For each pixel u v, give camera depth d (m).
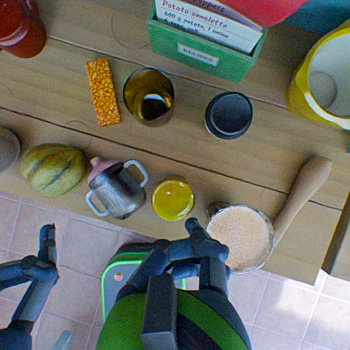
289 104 0.342
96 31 0.349
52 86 0.358
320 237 0.363
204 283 0.139
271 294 1.282
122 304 0.117
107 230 1.283
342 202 0.358
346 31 0.260
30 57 0.352
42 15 0.350
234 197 0.363
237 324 0.104
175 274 0.174
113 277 1.034
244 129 0.250
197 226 0.211
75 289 1.318
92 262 1.301
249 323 1.300
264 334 1.302
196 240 0.172
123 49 0.350
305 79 0.264
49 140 0.365
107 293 1.041
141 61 0.350
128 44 0.349
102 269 1.303
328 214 0.360
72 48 0.352
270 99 0.349
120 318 0.109
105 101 0.343
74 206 0.372
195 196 0.365
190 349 0.083
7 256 1.315
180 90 0.352
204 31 0.272
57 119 0.362
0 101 0.362
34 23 0.320
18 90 0.360
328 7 0.289
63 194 0.314
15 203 1.288
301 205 0.331
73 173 0.296
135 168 0.364
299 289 1.275
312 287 1.271
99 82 0.341
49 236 0.236
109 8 0.346
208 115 0.254
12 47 0.319
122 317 0.109
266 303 1.287
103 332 0.109
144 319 0.085
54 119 0.362
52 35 0.352
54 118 0.362
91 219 1.281
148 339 0.080
